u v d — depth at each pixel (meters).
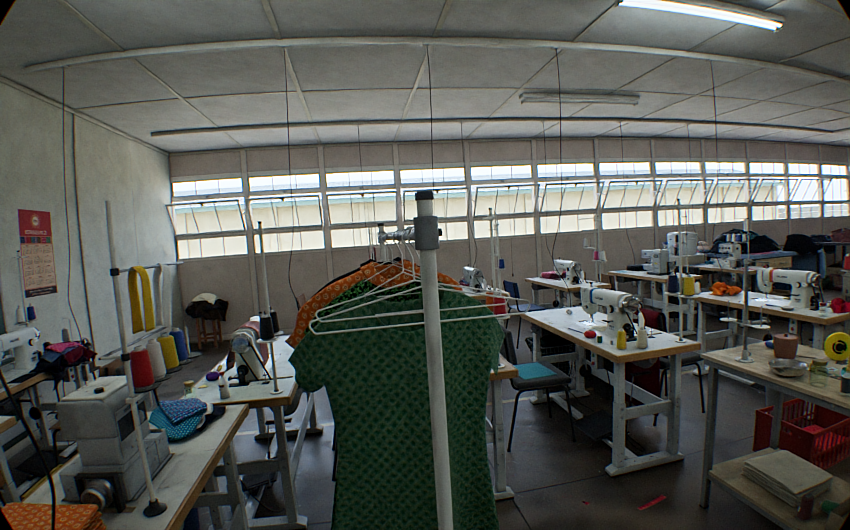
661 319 2.787
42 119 3.337
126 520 0.986
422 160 6.840
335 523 1.041
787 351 1.671
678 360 2.308
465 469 1.101
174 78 3.487
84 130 4.028
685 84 4.513
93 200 4.184
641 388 2.695
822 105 5.160
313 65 3.570
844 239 6.329
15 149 2.984
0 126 2.772
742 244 5.988
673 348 2.200
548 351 3.611
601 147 7.336
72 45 2.588
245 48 3.006
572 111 5.582
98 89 3.447
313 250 6.644
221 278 6.451
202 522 2.070
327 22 2.846
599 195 7.212
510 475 2.413
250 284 6.529
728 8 2.661
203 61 3.234
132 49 2.840
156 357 1.148
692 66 3.949
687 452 2.436
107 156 4.484
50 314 3.382
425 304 0.633
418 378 1.009
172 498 1.100
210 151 6.282
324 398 3.832
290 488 1.995
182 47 2.904
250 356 2.159
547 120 5.849
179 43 2.874
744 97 4.980
